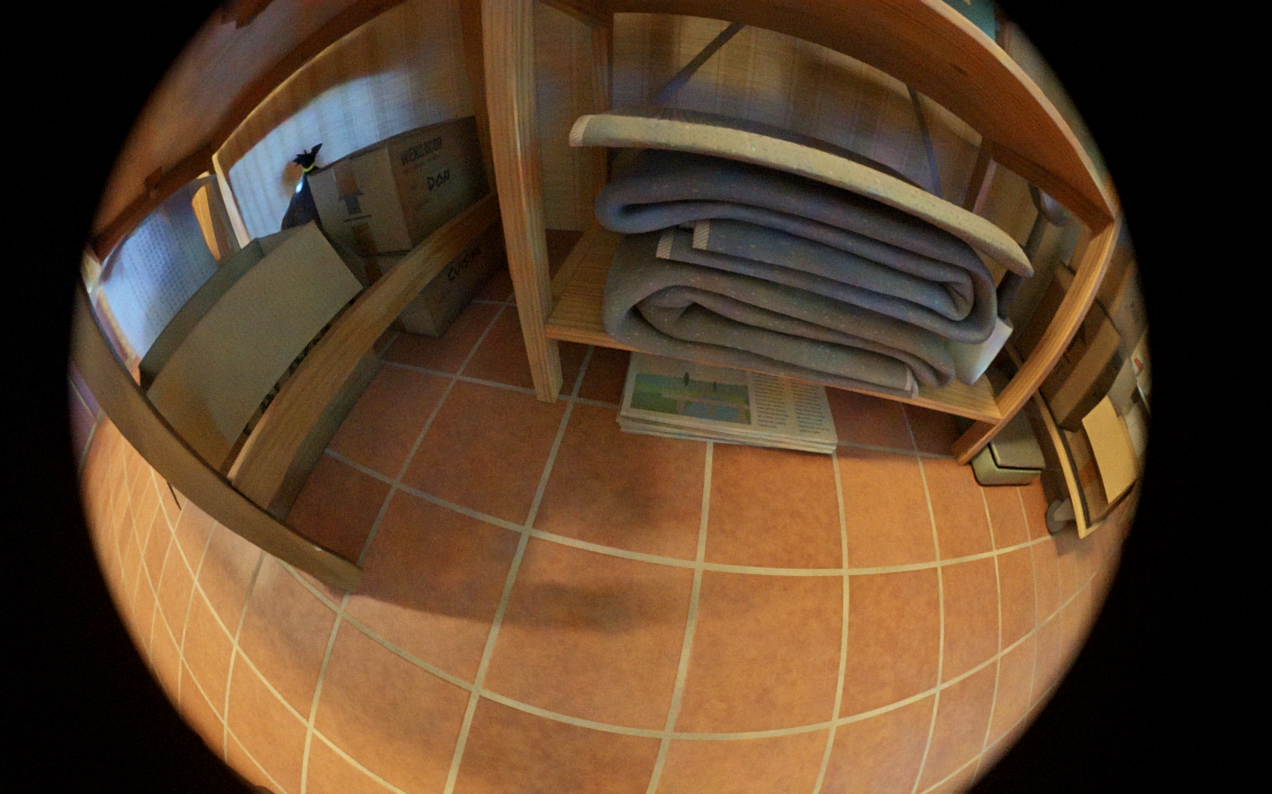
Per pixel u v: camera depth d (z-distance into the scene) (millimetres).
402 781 126
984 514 310
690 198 245
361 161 329
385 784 113
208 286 271
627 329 341
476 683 239
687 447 440
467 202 553
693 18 327
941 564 281
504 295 669
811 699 211
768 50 338
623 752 194
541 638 281
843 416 470
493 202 530
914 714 143
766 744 183
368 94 466
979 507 322
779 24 247
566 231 708
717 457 429
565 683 249
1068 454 204
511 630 285
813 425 424
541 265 342
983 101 111
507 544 350
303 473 365
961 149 293
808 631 269
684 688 243
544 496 393
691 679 250
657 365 497
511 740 197
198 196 558
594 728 214
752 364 330
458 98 496
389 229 418
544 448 437
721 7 239
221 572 225
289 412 225
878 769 104
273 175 621
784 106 411
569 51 412
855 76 310
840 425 458
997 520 293
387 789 108
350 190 364
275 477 204
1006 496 317
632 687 247
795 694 220
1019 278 201
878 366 298
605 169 526
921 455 409
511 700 231
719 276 282
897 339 264
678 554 346
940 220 157
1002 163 202
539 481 406
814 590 301
